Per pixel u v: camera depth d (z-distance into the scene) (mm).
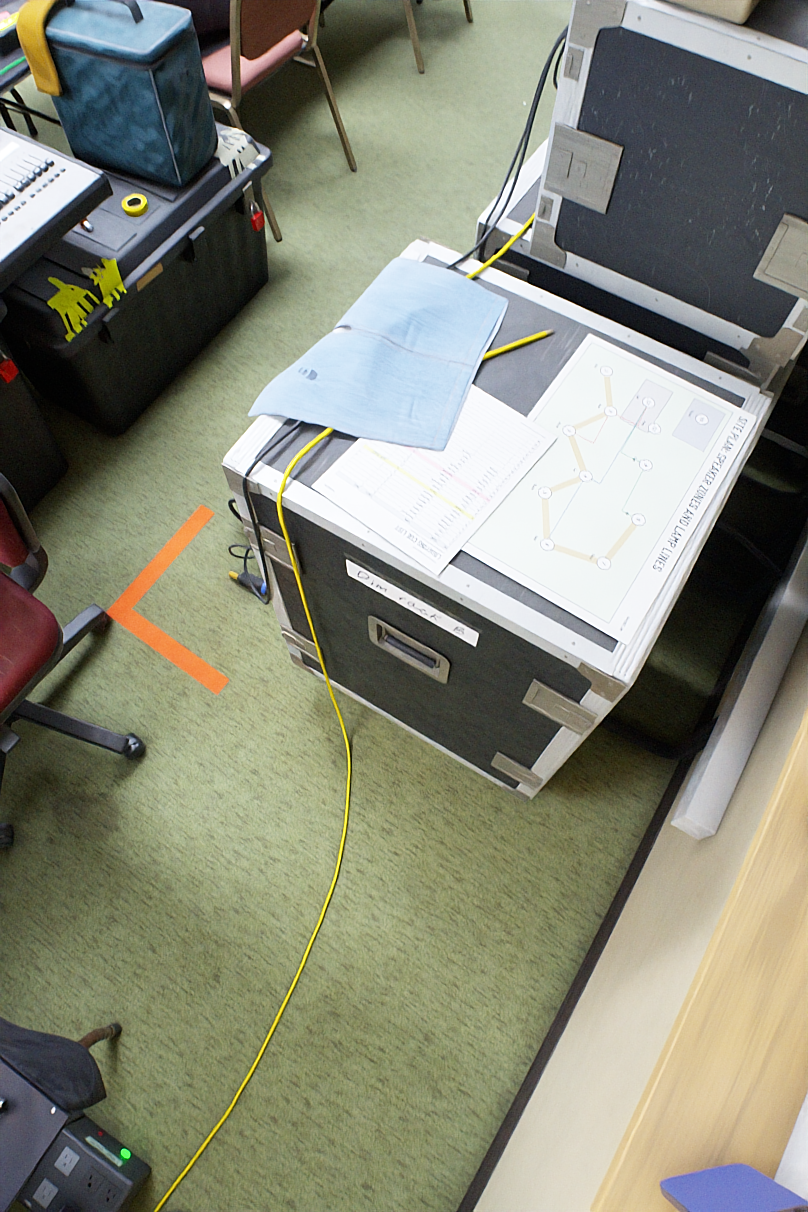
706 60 858
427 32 3094
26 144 1662
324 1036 1598
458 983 1643
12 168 1629
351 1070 1572
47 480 2111
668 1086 623
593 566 994
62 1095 945
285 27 2157
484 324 1163
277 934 1681
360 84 2936
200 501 2137
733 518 2130
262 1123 1529
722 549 2048
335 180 2695
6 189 1601
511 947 1674
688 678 1934
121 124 1805
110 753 1844
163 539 2087
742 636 1941
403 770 1834
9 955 1654
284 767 1834
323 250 2546
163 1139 1514
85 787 1809
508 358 1141
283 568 1288
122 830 1769
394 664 1383
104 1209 1356
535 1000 1630
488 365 1135
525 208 1277
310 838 1767
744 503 2150
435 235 2580
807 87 822
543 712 1151
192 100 1799
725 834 1243
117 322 1880
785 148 889
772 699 1390
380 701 1652
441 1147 1515
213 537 2090
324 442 1075
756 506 2147
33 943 1665
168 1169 1492
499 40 3075
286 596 1408
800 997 651
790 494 2109
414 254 1224
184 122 1805
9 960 1649
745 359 1199
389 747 1857
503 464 1055
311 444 1054
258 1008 1619
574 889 1725
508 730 1332
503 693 1196
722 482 1052
